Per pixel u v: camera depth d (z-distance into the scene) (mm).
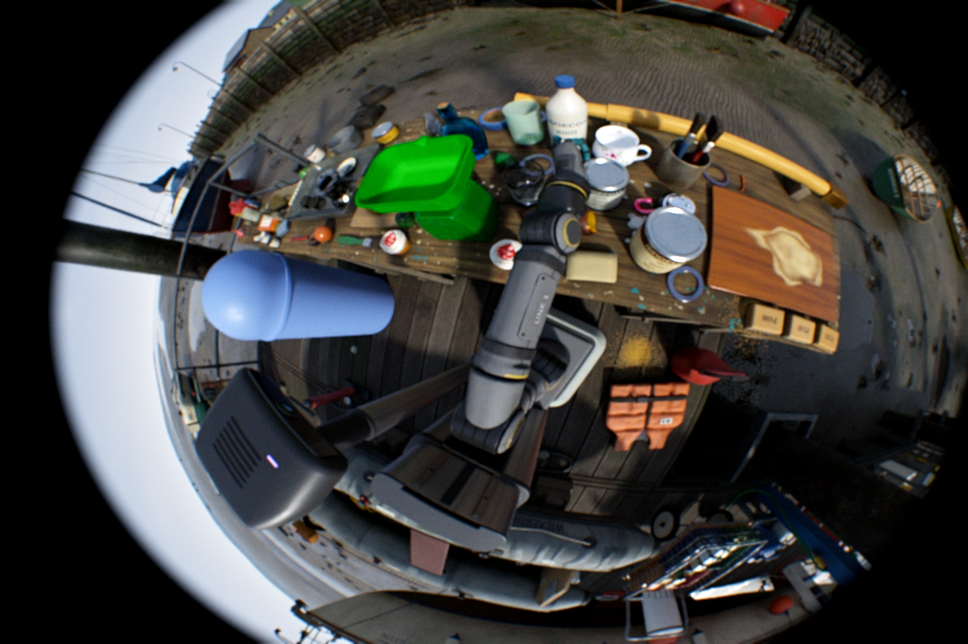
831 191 241
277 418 113
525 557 585
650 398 1057
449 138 274
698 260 417
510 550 604
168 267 747
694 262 418
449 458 333
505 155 460
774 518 540
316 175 662
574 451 1193
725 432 1454
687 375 929
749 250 378
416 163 337
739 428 1311
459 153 311
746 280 379
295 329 813
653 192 439
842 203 239
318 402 1102
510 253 442
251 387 118
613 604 1066
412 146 293
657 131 437
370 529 926
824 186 250
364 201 310
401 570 702
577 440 1195
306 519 1228
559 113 323
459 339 1351
